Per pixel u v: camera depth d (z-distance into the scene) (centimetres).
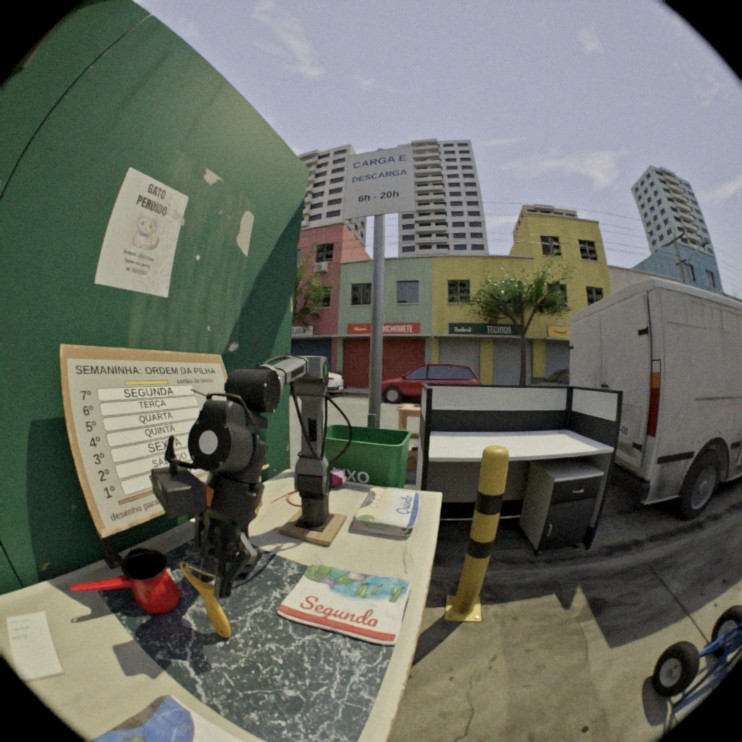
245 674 17.4
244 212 76.2
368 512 65.9
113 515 24.3
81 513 27.4
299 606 33.5
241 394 30.1
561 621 67.5
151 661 12.4
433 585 115.3
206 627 24.0
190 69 32.6
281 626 28.8
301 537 56.4
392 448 93.2
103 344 37.6
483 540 89.0
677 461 96.0
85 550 25.1
